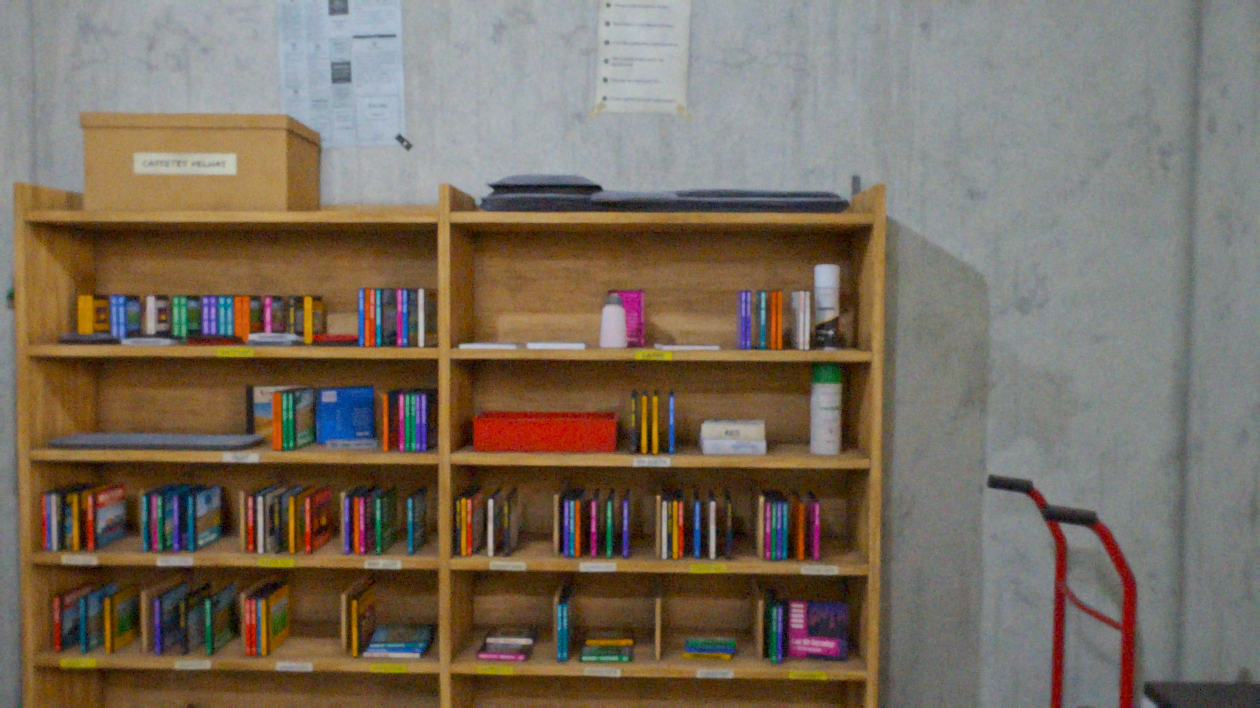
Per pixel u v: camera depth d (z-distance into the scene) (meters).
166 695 2.613
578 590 2.569
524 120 2.534
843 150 2.514
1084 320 2.514
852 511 2.463
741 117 2.518
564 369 2.546
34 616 2.329
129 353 2.286
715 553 2.357
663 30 2.512
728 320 2.528
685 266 2.526
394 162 2.549
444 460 2.272
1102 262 2.506
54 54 2.563
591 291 2.536
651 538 2.504
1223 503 2.345
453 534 2.321
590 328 2.540
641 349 2.281
